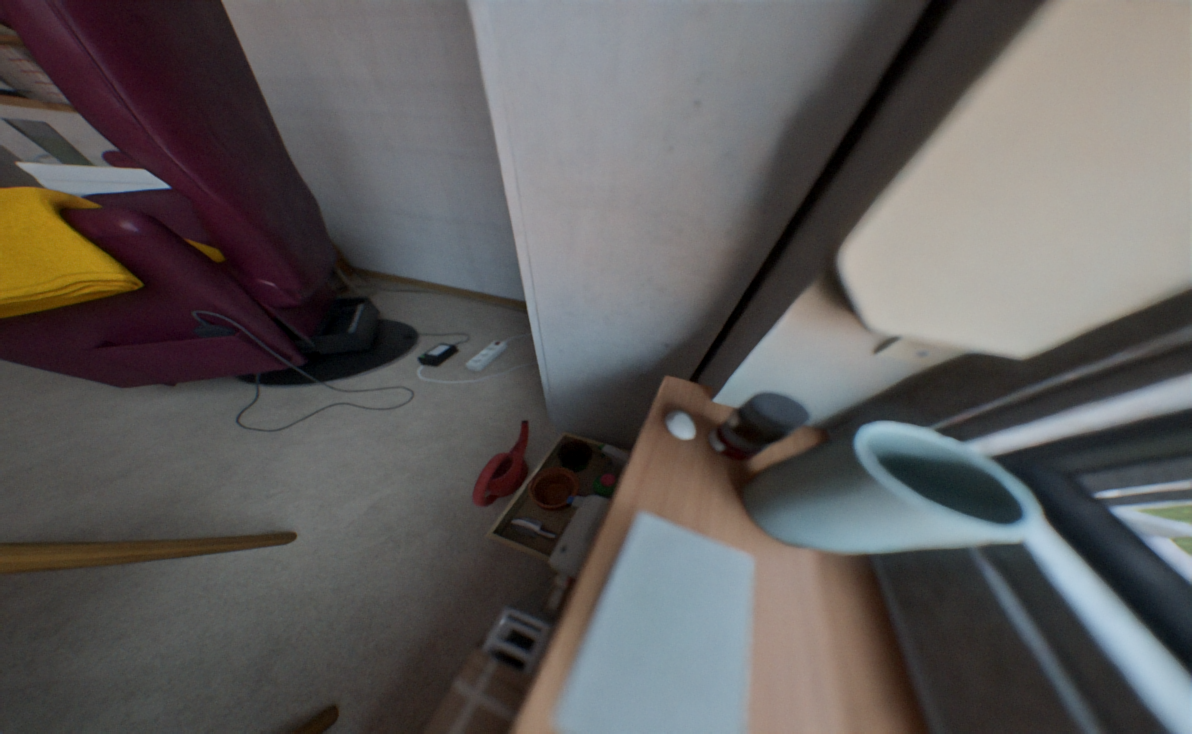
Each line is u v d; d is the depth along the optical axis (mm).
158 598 466
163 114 434
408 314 1378
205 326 621
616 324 391
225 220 543
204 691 392
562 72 204
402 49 813
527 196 286
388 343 1119
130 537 533
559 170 257
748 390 252
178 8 432
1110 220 91
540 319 435
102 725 363
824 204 206
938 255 112
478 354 1077
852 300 137
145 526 550
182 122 454
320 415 813
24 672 393
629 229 280
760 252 258
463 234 1278
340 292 1482
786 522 149
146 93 414
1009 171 89
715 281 295
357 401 870
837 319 174
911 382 193
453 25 738
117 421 743
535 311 425
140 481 620
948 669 120
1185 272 95
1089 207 90
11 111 1312
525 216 305
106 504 577
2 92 1293
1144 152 79
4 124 1311
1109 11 66
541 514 619
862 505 111
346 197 1324
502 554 558
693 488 198
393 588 501
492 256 1327
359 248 1594
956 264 112
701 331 353
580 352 471
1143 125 76
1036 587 111
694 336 364
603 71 197
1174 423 108
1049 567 110
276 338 739
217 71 495
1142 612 98
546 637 173
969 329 130
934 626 130
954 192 97
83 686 387
